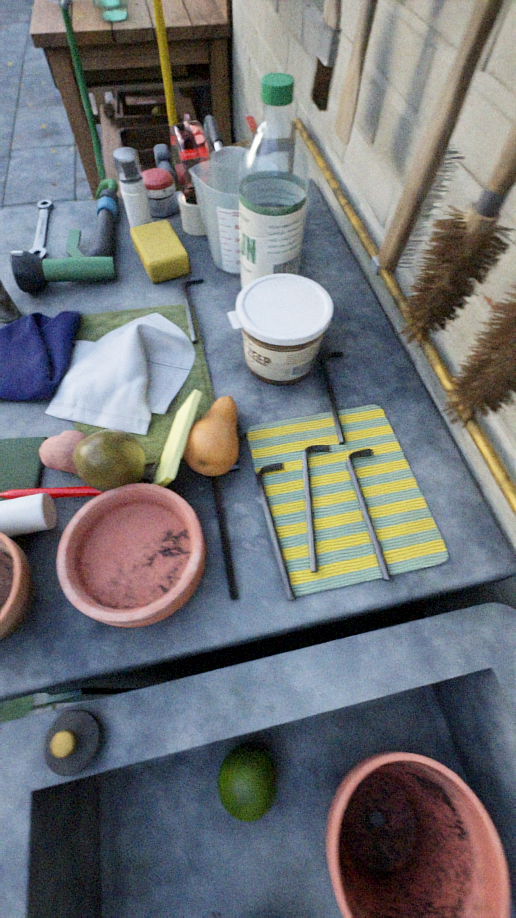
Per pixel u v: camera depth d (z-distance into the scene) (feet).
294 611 1.416
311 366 1.884
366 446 1.741
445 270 1.189
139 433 1.737
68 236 2.299
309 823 1.616
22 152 8.557
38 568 1.473
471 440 1.713
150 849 1.570
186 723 1.305
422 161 1.302
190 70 4.993
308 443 1.743
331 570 1.478
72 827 1.393
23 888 1.112
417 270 1.870
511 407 1.459
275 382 1.882
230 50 4.665
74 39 3.027
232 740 1.742
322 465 1.692
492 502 1.660
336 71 2.300
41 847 1.209
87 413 1.768
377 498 1.622
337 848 1.327
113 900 1.499
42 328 1.965
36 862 1.173
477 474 1.727
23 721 1.300
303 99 2.838
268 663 1.393
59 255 2.352
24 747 1.267
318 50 1.886
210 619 1.398
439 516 1.599
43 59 10.996
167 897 1.506
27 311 2.122
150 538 1.409
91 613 1.222
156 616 1.270
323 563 1.490
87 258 2.142
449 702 1.714
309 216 2.589
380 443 1.750
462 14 1.357
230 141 5.287
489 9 1.005
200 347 2.000
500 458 1.562
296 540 1.531
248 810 1.461
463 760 1.678
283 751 1.729
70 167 8.305
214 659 2.187
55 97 9.878
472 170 1.442
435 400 1.923
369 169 2.126
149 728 1.296
